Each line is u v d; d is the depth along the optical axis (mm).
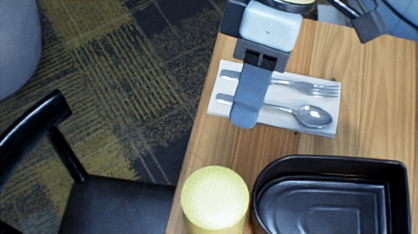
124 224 985
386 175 717
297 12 429
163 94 1674
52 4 1875
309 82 816
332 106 792
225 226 546
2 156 771
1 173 783
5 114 1640
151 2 1871
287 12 427
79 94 1676
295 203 718
